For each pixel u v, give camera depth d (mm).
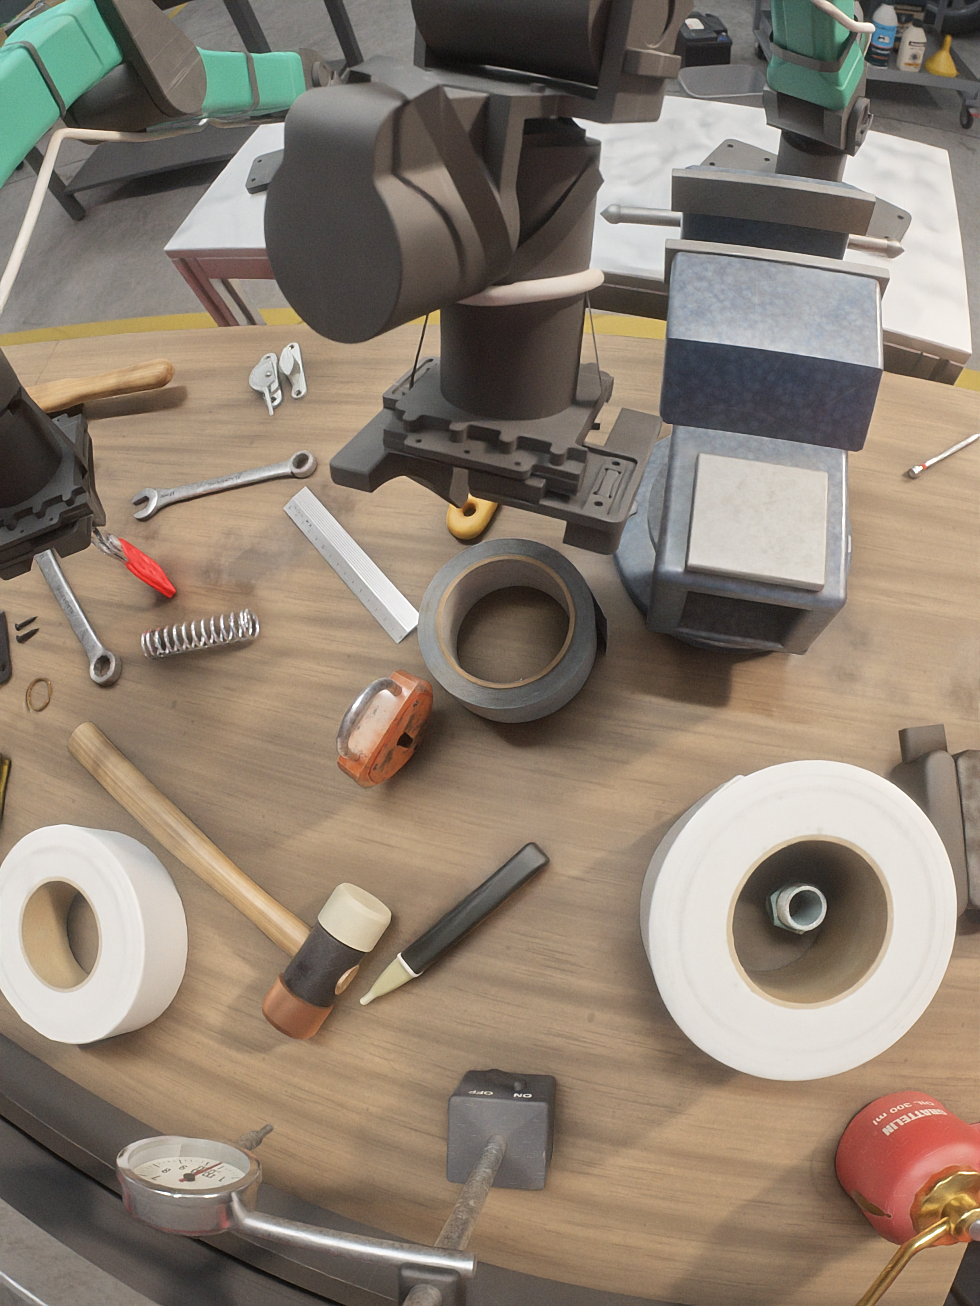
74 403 608
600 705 436
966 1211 199
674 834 332
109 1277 133
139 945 388
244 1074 397
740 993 272
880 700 397
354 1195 355
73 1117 362
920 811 281
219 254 671
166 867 458
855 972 273
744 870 290
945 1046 315
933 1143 244
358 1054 390
